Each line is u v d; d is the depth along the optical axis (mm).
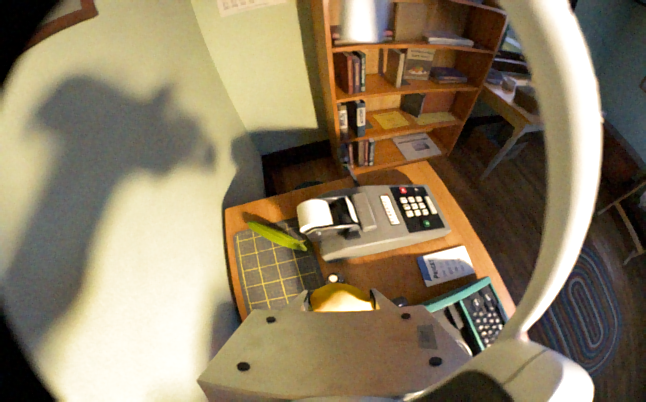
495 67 1246
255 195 1084
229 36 668
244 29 666
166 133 400
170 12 306
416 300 486
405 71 1038
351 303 205
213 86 753
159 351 181
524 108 992
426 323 115
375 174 689
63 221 107
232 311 463
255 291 485
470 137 1714
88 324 90
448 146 1654
